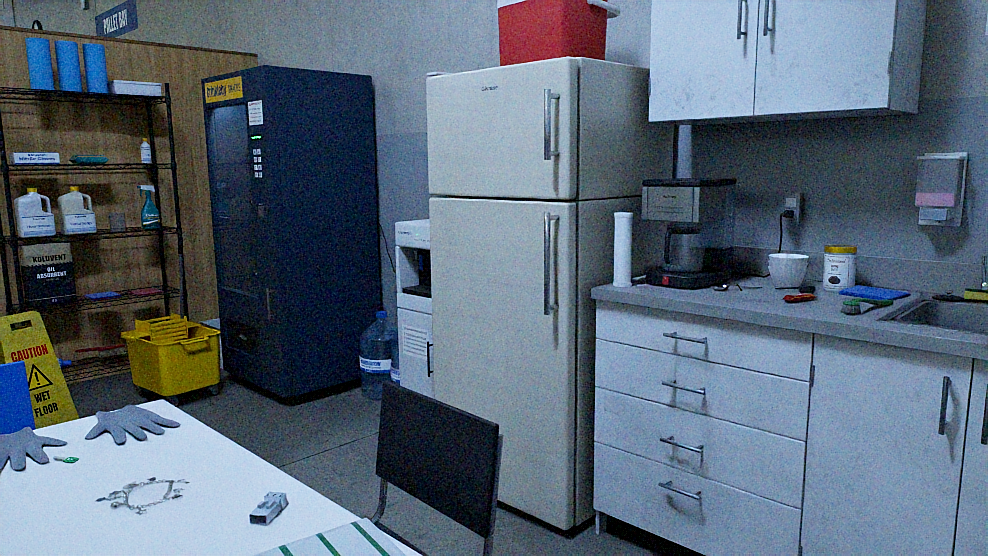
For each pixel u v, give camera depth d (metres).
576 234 2.297
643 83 2.464
